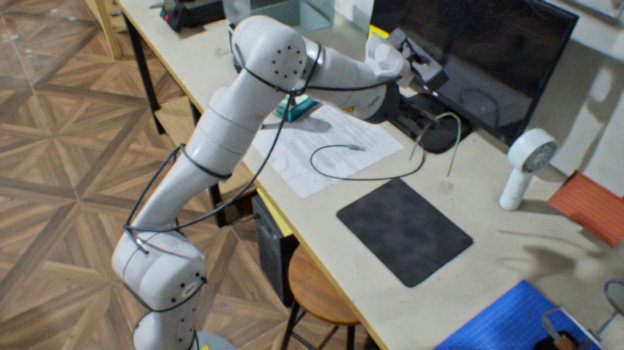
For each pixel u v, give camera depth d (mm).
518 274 926
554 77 1052
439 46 1095
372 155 1152
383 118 677
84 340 1603
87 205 2011
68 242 1878
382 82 609
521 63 945
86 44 2891
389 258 940
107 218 1965
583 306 882
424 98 1295
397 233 984
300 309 1696
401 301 880
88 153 2231
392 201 1045
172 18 1475
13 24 3032
